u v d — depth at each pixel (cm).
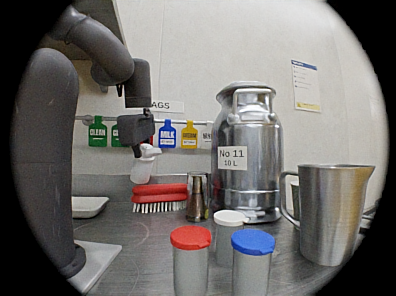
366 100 107.4
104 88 62.9
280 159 43.8
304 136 88.4
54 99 18.5
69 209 21.3
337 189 21.9
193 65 75.6
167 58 72.9
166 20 73.9
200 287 20.0
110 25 45.9
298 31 93.6
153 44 71.8
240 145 42.5
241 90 41.5
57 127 19.3
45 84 17.4
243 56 82.3
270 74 85.6
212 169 49.8
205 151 74.4
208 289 19.6
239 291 19.1
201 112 75.1
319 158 90.3
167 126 65.4
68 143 21.4
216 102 77.2
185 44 75.4
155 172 68.8
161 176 62.5
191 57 75.7
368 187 102.3
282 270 22.7
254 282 20.6
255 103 45.6
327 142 92.7
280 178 34.1
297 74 89.8
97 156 63.8
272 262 24.9
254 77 83.0
